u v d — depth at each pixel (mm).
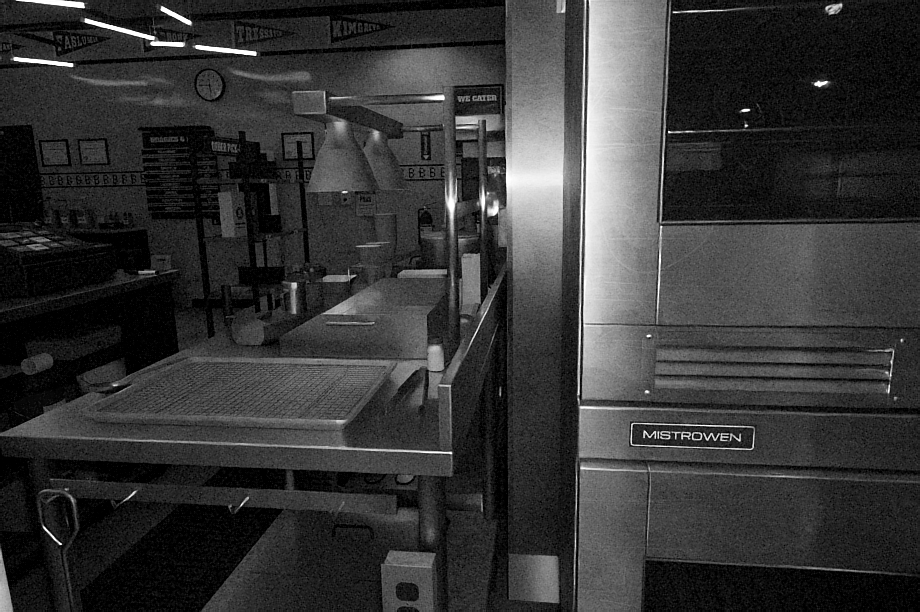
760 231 681
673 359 743
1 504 2178
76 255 2354
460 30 5844
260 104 6232
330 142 1350
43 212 6572
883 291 676
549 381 1751
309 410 1039
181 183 6461
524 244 1684
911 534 725
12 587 2011
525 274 1700
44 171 6683
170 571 2062
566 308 1212
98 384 1154
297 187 6352
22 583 2030
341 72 6065
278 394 1070
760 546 753
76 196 6693
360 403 1001
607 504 768
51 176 6681
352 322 1307
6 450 968
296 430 957
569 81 1140
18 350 2591
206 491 928
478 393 1192
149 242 6688
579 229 758
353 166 1343
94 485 952
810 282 684
